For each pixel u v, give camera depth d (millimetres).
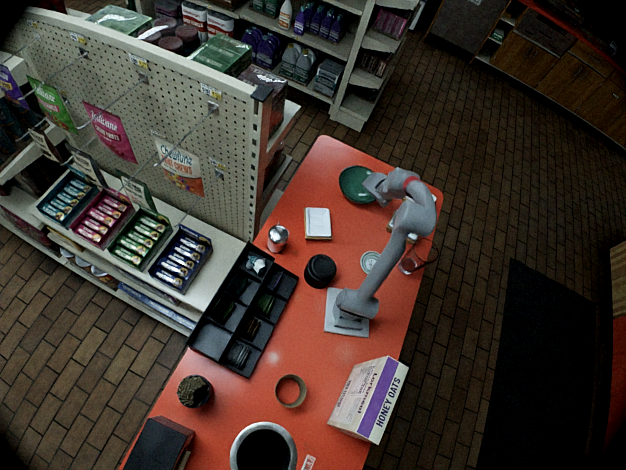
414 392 1817
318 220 1155
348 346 999
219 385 882
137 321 1707
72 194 1261
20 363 1480
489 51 3604
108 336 1642
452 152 2787
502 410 1850
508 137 3071
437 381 1869
